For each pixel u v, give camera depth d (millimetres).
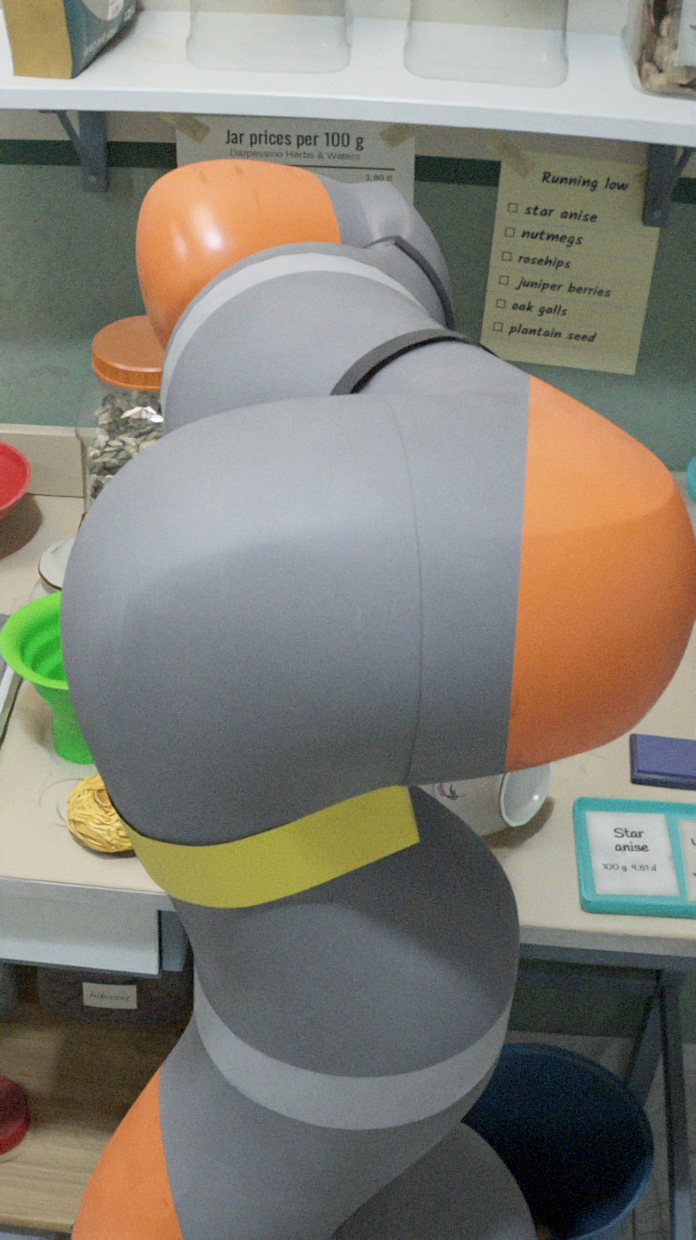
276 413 564
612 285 1471
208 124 1448
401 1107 671
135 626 548
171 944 1390
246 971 640
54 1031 1956
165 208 878
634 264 1452
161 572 540
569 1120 1899
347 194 898
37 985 2010
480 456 538
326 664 534
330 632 530
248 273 743
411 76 1241
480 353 650
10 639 1367
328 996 635
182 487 549
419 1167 808
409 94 1211
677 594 548
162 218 878
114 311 1592
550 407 582
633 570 534
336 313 687
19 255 1571
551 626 529
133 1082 1895
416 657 530
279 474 538
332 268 726
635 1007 2081
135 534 551
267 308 706
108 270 1564
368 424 549
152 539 546
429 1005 646
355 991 635
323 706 542
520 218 1448
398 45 1298
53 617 1404
